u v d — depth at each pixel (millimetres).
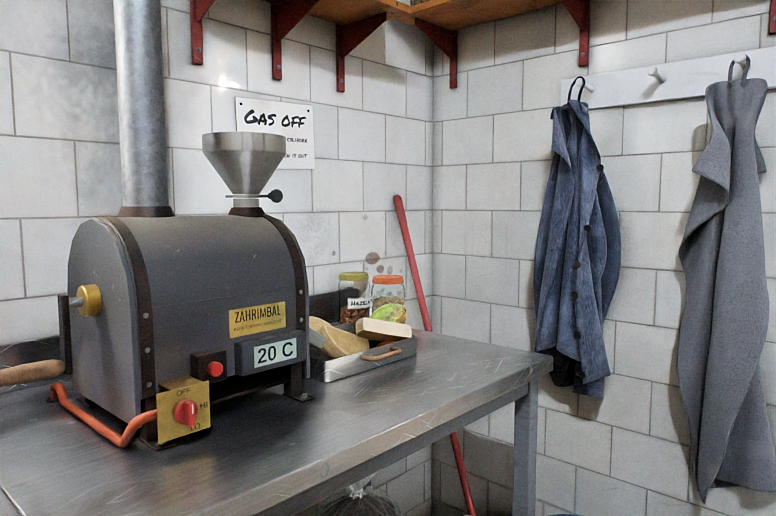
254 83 1387
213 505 644
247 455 771
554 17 1596
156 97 901
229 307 885
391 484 1873
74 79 1088
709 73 1327
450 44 1810
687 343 1320
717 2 1323
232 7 1329
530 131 1672
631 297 1507
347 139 1628
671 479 1471
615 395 1556
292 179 1491
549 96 1623
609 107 1510
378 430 854
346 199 1640
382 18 1458
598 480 1607
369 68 1676
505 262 1762
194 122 1276
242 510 670
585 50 1529
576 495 1656
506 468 1815
